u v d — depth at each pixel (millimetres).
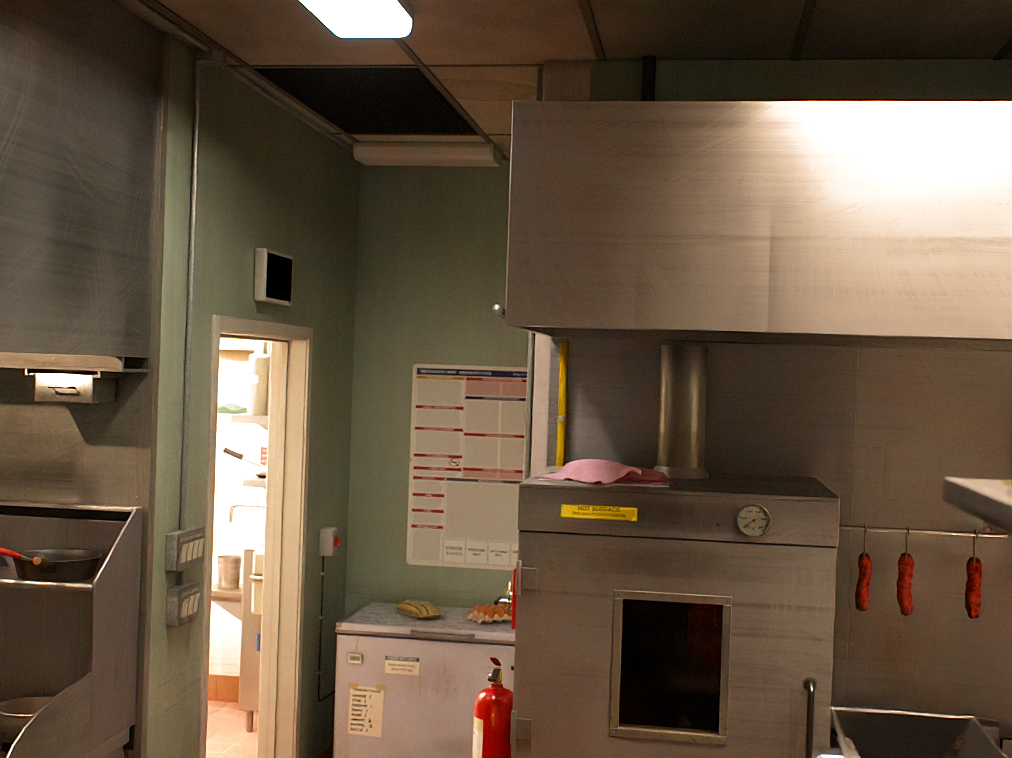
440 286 6184
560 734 3391
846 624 4024
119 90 3707
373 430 6234
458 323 6170
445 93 4695
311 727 5768
